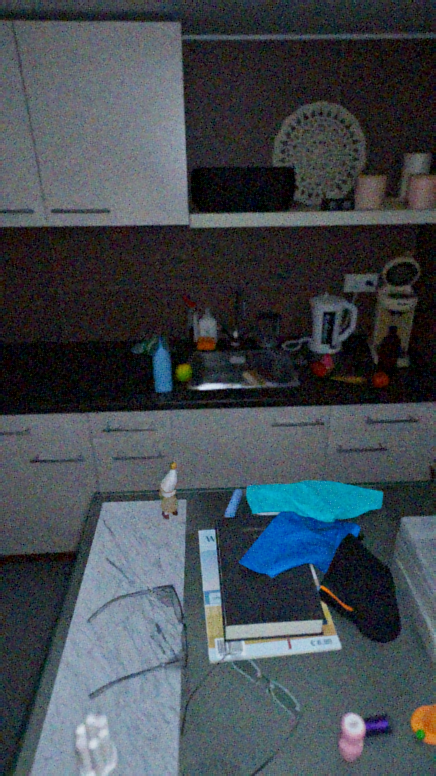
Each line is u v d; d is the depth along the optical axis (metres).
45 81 1.514
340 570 0.892
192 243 2.100
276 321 2.152
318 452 1.915
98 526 1.011
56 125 1.570
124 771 0.621
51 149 1.601
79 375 1.963
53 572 2.147
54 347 2.235
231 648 0.762
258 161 1.962
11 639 1.863
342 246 2.136
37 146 1.595
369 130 1.930
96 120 1.568
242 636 0.773
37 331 2.253
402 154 1.976
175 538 0.978
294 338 2.313
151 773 0.618
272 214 1.812
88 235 2.065
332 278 2.200
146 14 1.473
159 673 0.732
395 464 1.960
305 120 1.903
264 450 1.898
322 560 0.873
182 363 2.062
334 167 1.986
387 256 2.166
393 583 0.869
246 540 0.911
